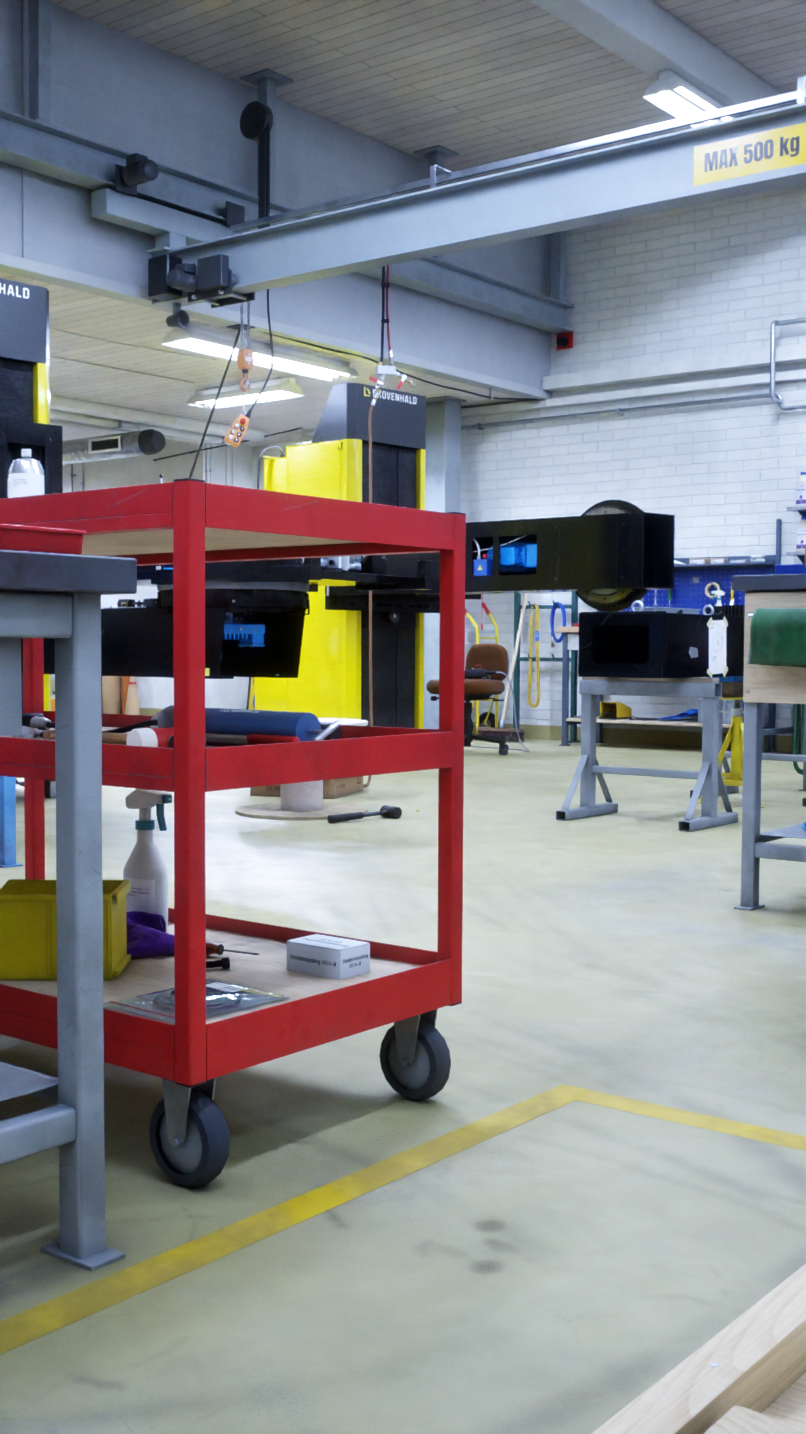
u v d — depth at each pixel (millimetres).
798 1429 1011
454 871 2279
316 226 7389
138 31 7916
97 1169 1695
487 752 10018
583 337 11141
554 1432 1322
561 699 11383
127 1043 1926
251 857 4955
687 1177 1968
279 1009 1980
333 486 9125
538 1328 1527
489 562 8096
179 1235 1765
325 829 5729
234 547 2486
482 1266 1681
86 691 1658
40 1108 2247
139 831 2559
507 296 10560
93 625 1662
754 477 10334
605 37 7386
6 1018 2084
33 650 2891
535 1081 2405
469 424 11819
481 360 10619
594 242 11050
